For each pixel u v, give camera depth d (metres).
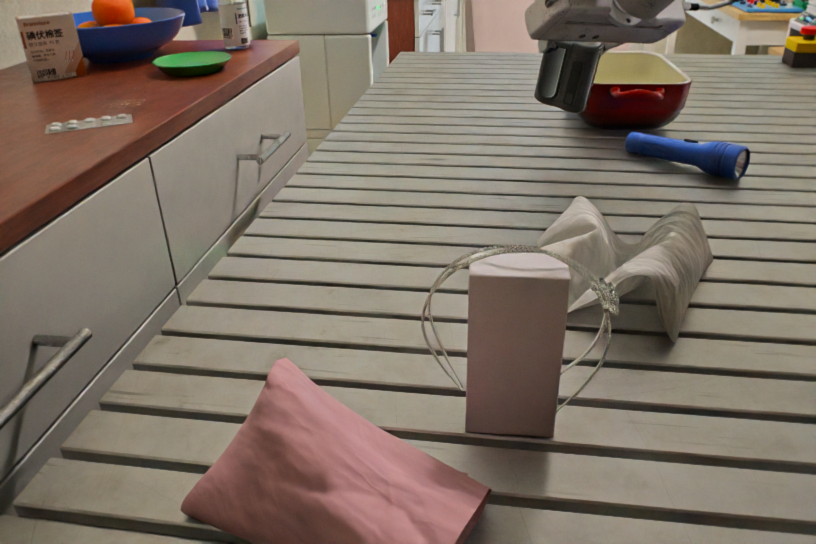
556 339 0.413
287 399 0.393
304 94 2.095
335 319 0.588
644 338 0.552
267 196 1.053
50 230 0.550
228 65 0.984
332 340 0.560
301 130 1.209
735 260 0.668
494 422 0.451
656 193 0.826
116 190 0.642
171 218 0.752
